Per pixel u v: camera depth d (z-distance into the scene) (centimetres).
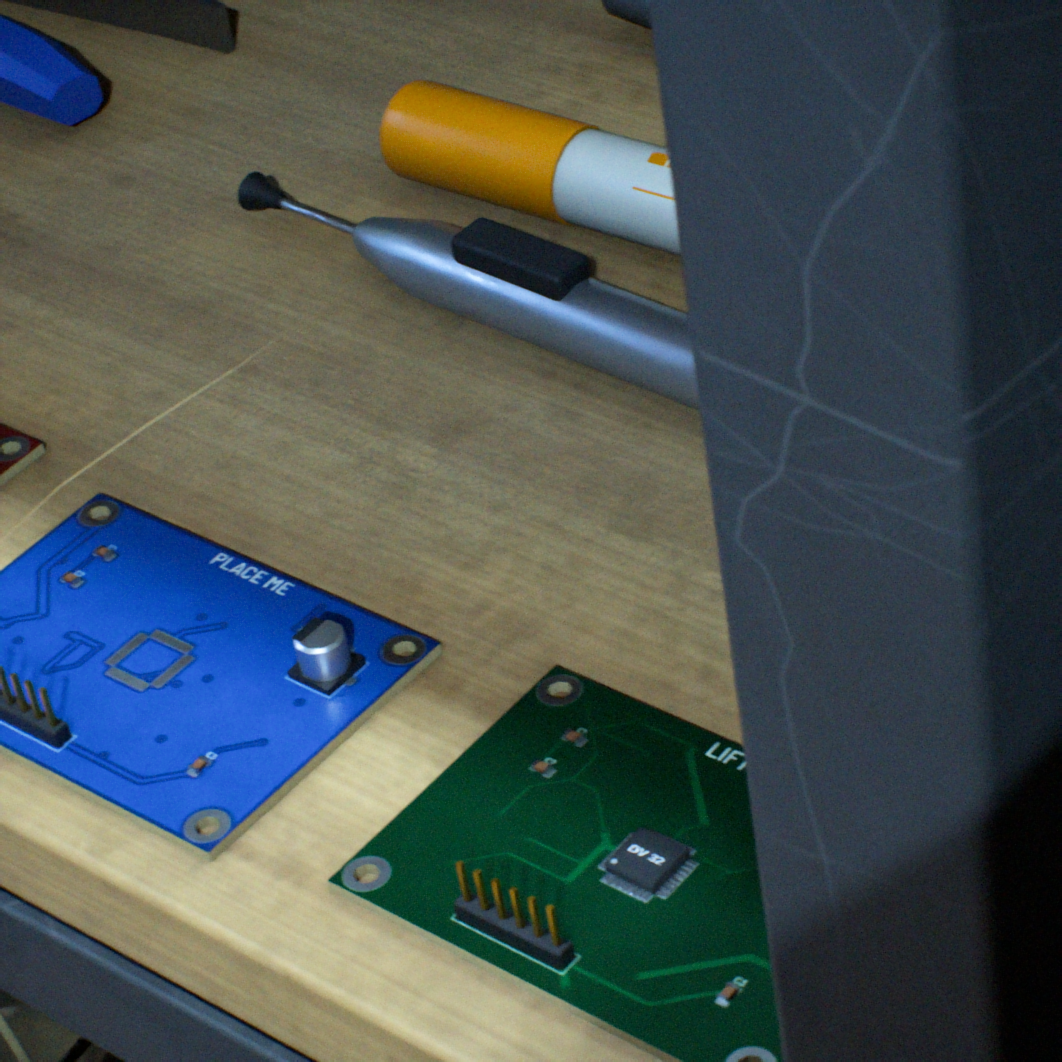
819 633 24.3
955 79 20.1
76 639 39.1
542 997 33.6
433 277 43.2
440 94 45.6
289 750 37.0
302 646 37.5
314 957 34.6
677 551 39.2
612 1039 33.1
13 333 44.9
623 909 34.3
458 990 33.9
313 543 40.2
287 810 36.4
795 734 25.3
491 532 39.9
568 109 47.6
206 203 46.9
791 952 27.2
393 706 37.6
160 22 50.8
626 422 41.4
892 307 21.5
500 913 34.0
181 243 46.2
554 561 39.3
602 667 37.7
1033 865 25.3
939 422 21.9
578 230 45.0
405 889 35.0
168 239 46.3
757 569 24.3
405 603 39.1
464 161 45.0
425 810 35.9
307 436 42.0
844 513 23.2
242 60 50.1
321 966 34.4
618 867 34.6
